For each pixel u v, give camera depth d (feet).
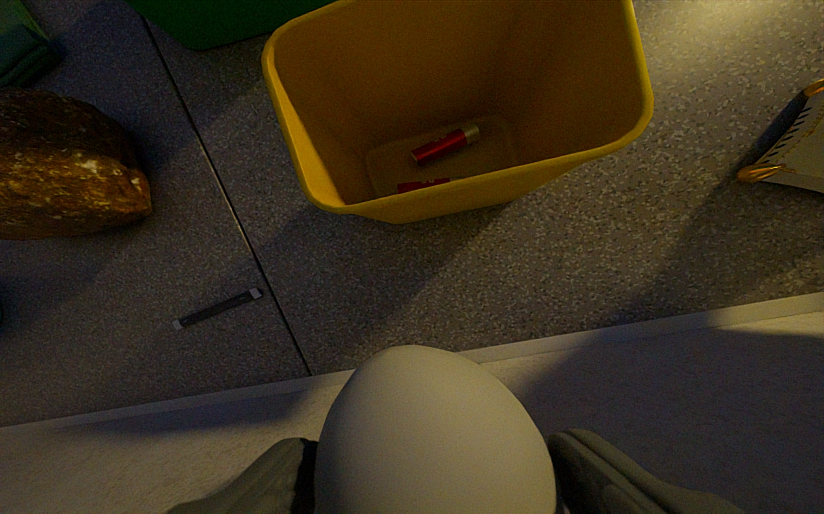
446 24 0.296
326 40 0.291
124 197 0.598
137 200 0.628
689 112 0.454
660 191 0.477
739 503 0.206
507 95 0.434
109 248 0.730
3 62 0.645
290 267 0.635
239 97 0.600
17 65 0.653
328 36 0.286
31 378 0.864
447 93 0.416
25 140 0.483
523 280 0.541
